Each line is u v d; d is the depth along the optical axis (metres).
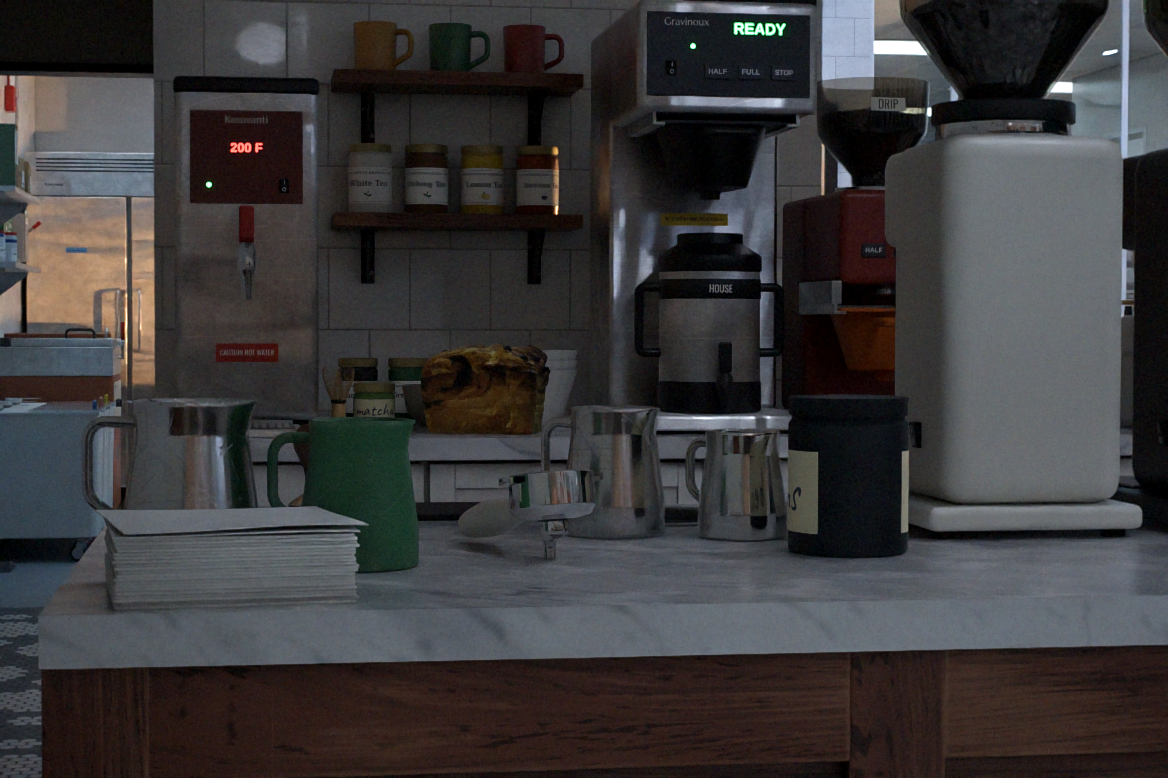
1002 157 1.841
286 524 1.415
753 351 3.483
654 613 1.424
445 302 4.018
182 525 1.431
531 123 4.028
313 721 1.406
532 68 3.911
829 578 1.573
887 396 1.753
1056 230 1.851
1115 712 1.492
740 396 3.459
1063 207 1.851
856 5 8.433
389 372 3.756
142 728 1.387
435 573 1.598
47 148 12.775
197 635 1.378
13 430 9.402
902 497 1.724
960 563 1.672
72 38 7.971
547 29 4.030
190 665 1.378
